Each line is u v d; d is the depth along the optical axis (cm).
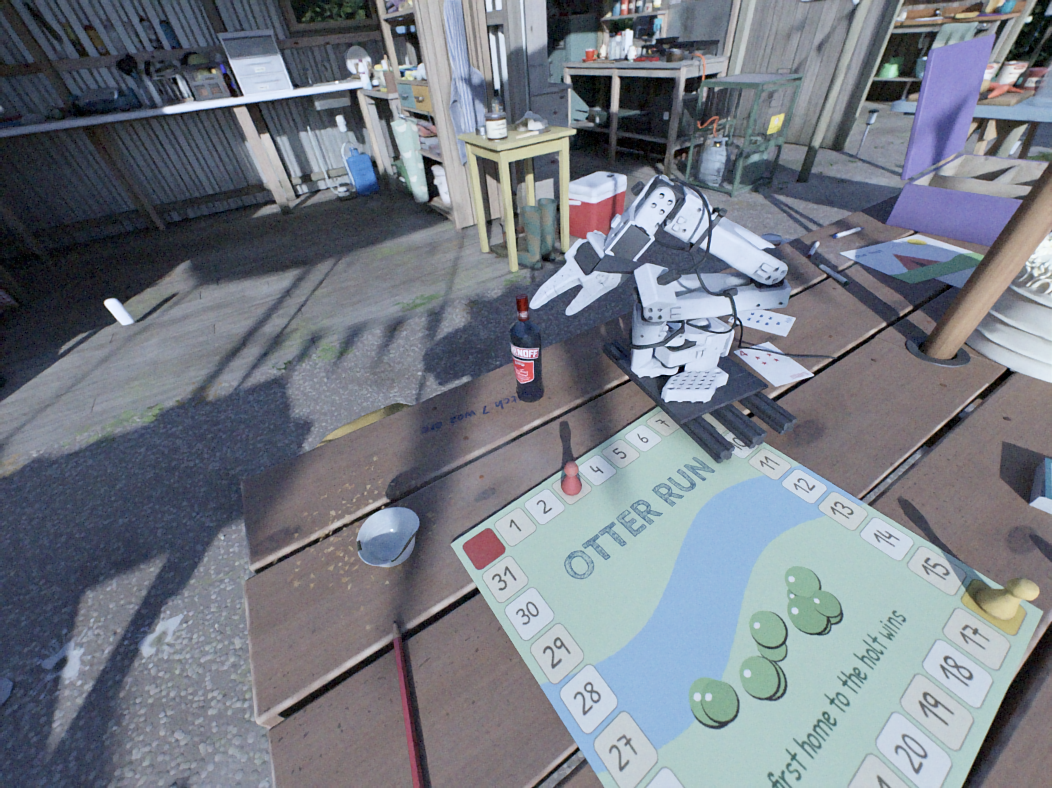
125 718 95.7
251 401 180.4
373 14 380.8
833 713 29.5
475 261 273.6
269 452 156.3
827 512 41.1
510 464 49.2
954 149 95.0
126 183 354.1
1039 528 38.6
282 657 35.3
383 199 399.7
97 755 90.9
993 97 163.5
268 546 43.4
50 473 156.9
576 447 50.3
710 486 44.4
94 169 347.3
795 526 40.2
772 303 41.7
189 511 138.6
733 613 34.9
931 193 83.6
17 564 128.4
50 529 137.4
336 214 375.2
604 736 29.5
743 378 53.0
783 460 46.2
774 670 31.7
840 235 88.2
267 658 35.4
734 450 47.7
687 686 31.3
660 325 45.6
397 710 31.9
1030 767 27.0
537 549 40.5
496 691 32.3
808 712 29.7
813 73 396.4
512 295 234.4
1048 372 51.9
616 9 396.6
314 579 40.3
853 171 353.1
